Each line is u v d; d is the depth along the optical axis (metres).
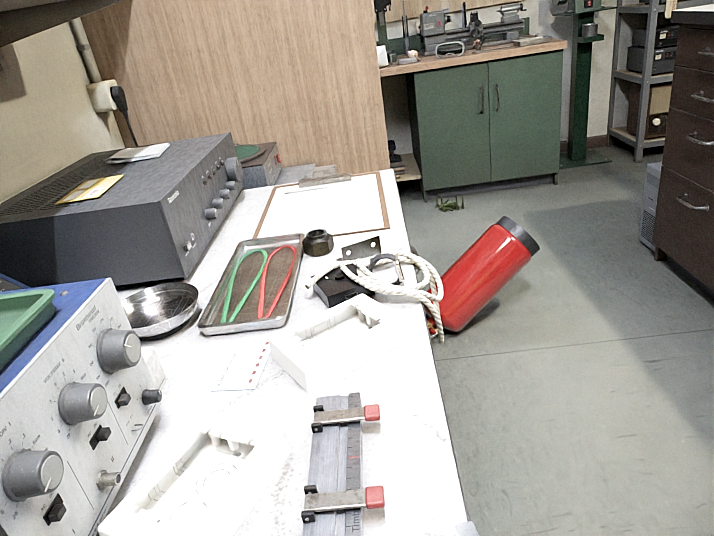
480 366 1.743
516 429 1.476
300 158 1.415
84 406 0.348
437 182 3.115
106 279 0.430
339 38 1.278
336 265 0.680
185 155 0.932
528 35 3.278
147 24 1.267
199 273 0.782
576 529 1.186
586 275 2.160
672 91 1.874
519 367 1.710
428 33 3.039
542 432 1.452
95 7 0.911
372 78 1.319
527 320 1.938
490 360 1.763
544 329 1.873
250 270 0.755
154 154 0.949
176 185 0.751
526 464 1.365
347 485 0.377
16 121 0.989
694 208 1.769
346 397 0.466
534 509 1.246
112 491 0.397
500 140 2.998
